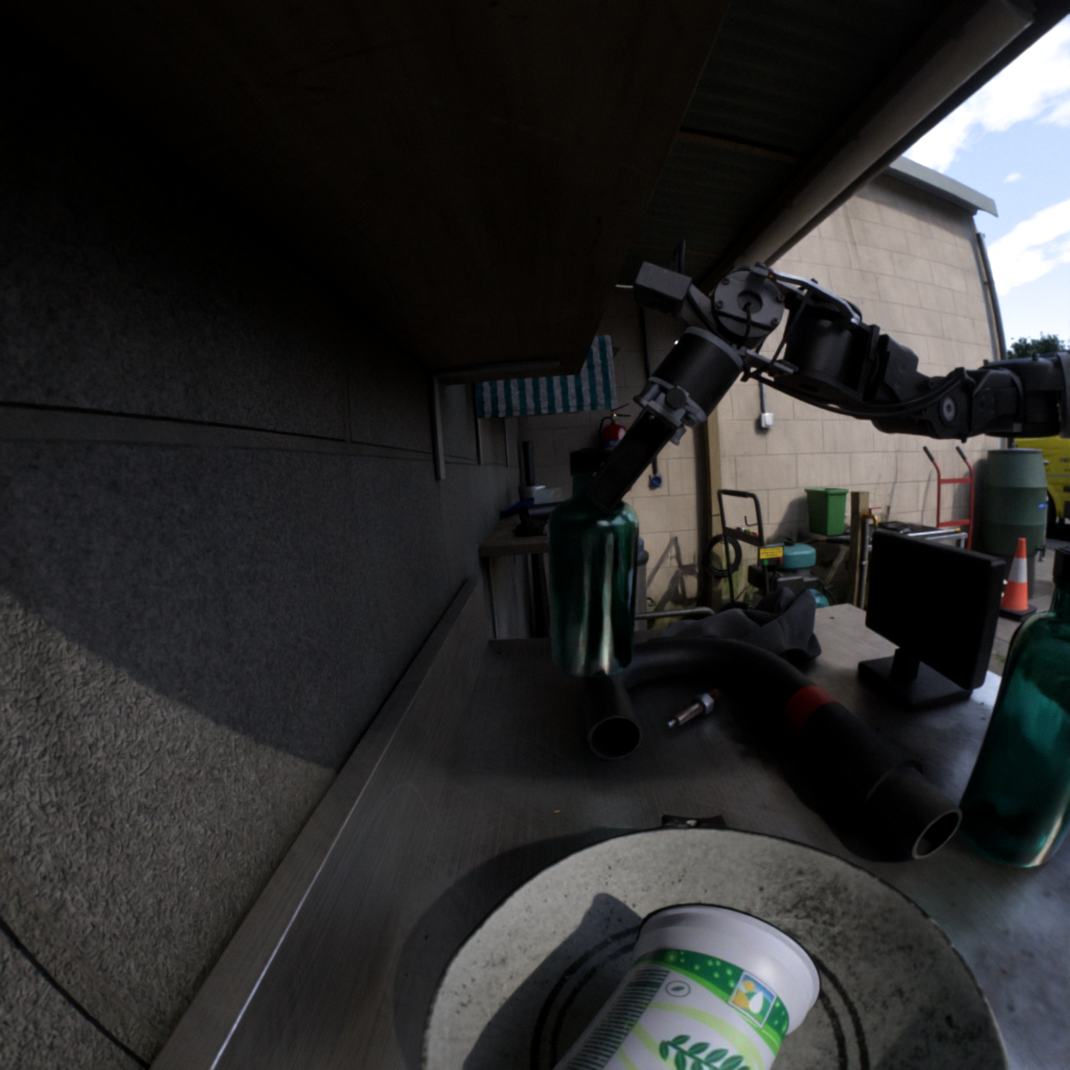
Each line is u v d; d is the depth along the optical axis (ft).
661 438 0.965
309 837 0.450
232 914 0.302
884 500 8.034
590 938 0.466
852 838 0.608
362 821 0.533
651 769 0.984
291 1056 0.211
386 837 0.599
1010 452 6.516
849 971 0.302
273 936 0.289
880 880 0.369
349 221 0.506
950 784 0.634
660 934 0.353
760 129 3.064
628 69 0.272
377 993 0.412
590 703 1.141
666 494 8.241
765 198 4.258
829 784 0.784
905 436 7.829
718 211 4.784
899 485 7.973
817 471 8.042
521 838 0.791
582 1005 0.370
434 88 0.290
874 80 1.923
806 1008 0.231
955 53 1.132
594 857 0.558
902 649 1.103
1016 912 0.288
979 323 7.297
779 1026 0.212
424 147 0.378
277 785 0.457
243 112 0.261
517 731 1.225
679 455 8.140
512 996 0.364
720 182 4.112
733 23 1.872
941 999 0.188
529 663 1.712
